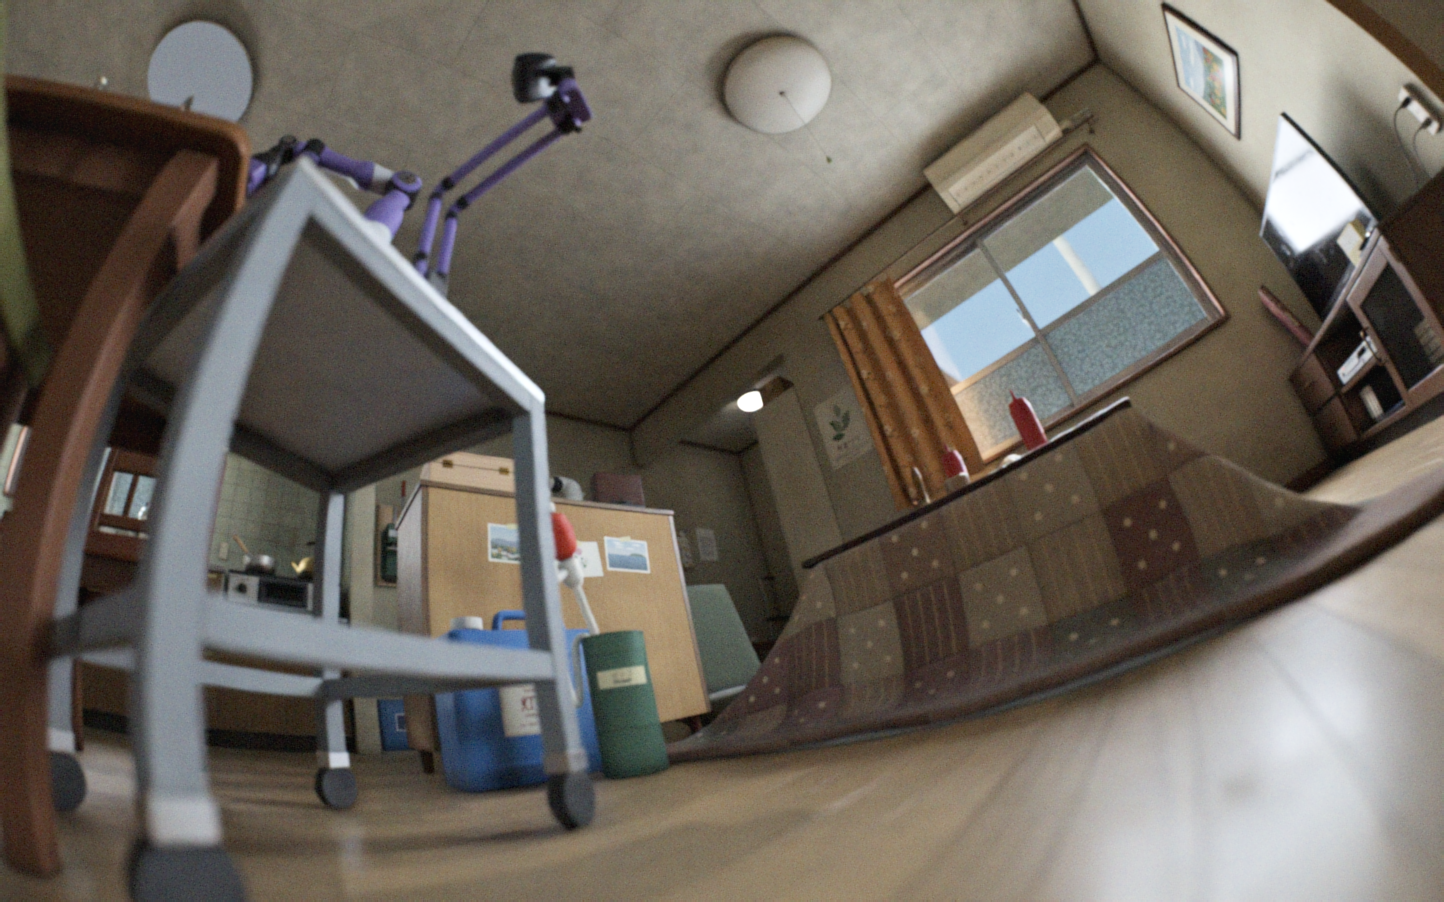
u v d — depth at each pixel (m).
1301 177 0.764
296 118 1.531
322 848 0.315
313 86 1.447
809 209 2.785
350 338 0.519
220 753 1.041
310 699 1.626
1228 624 0.370
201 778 0.139
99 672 0.953
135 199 0.278
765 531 5.009
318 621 0.266
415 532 1.150
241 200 0.415
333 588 0.685
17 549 0.128
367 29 1.347
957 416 2.377
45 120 0.169
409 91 1.654
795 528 3.085
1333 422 0.951
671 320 3.417
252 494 2.207
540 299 2.970
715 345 3.762
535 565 0.593
